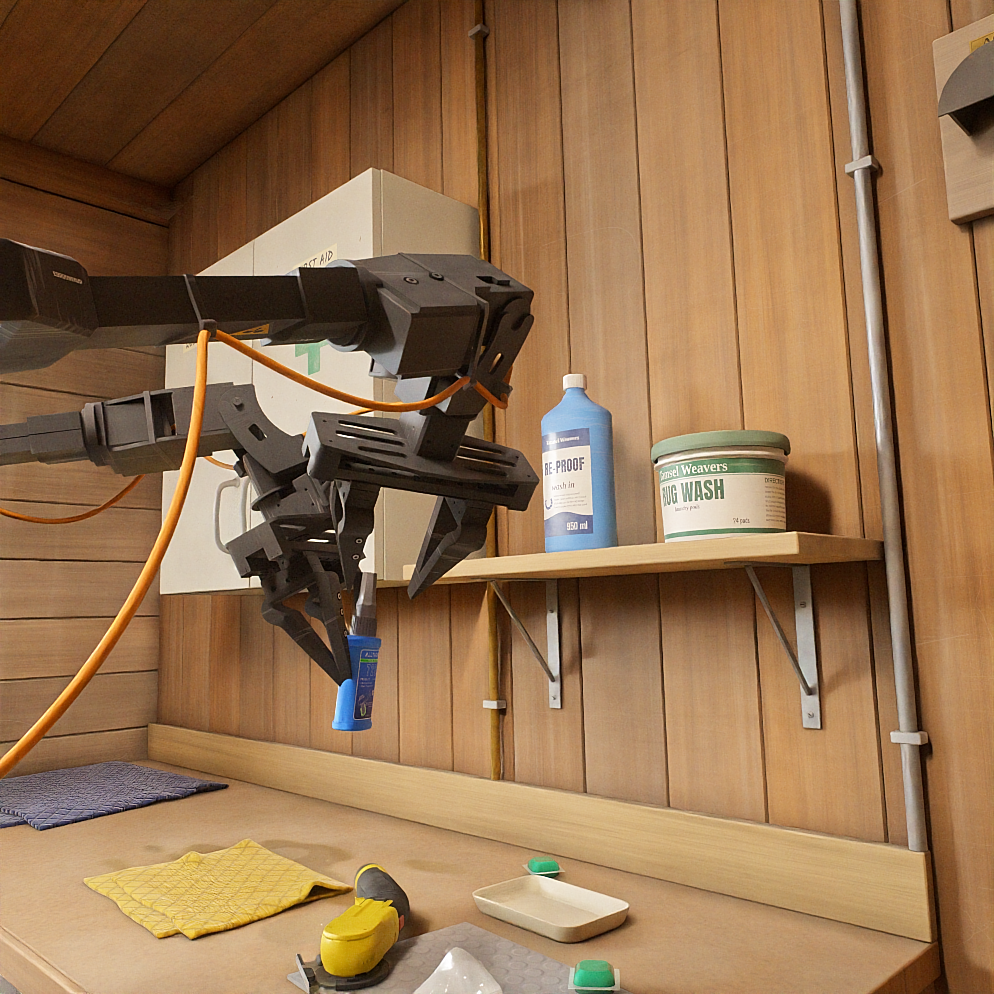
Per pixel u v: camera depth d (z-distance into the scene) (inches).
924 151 39.04
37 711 81.52
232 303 14.94
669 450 38.81
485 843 52.87
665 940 36.75
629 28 51.71
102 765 81.46
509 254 57.48
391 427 22.36
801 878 39.64
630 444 49.38
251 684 76.49
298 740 70.69
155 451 25.12
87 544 86.39
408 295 16.85
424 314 16.68
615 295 50.95
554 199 54.97
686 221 47.80
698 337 46.70
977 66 34.39
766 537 34.00
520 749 53.54
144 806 65.75
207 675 82.23
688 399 46.85
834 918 38.46
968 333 37.18
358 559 22.54
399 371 17.03
